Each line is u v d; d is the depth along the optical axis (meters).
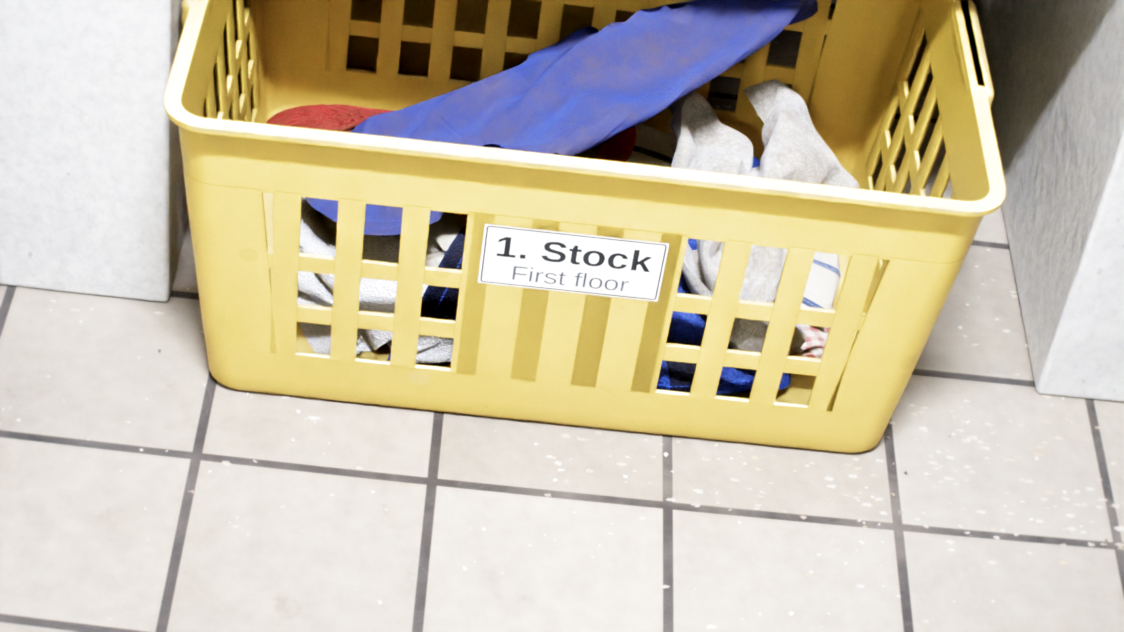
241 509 1.361
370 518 1.368
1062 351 1.498
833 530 1.406
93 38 1.350
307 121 1.530
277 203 1.312
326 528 1.358
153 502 1.356
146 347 1.459
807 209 1.300
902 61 1.575
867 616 1.354
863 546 1.399
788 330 1.374
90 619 1.279
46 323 1.464
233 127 1.266
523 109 1.457
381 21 1.617
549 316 1.373
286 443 1.408
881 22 1.609
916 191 1.474
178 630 1.282
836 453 1.460
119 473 1.370
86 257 1.467
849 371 1.399
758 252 1.463
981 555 1.404
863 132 1.652
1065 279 1.480
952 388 1.522
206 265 1.356
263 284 1.362
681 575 1.363
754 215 1.305
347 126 1.524
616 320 1.373
